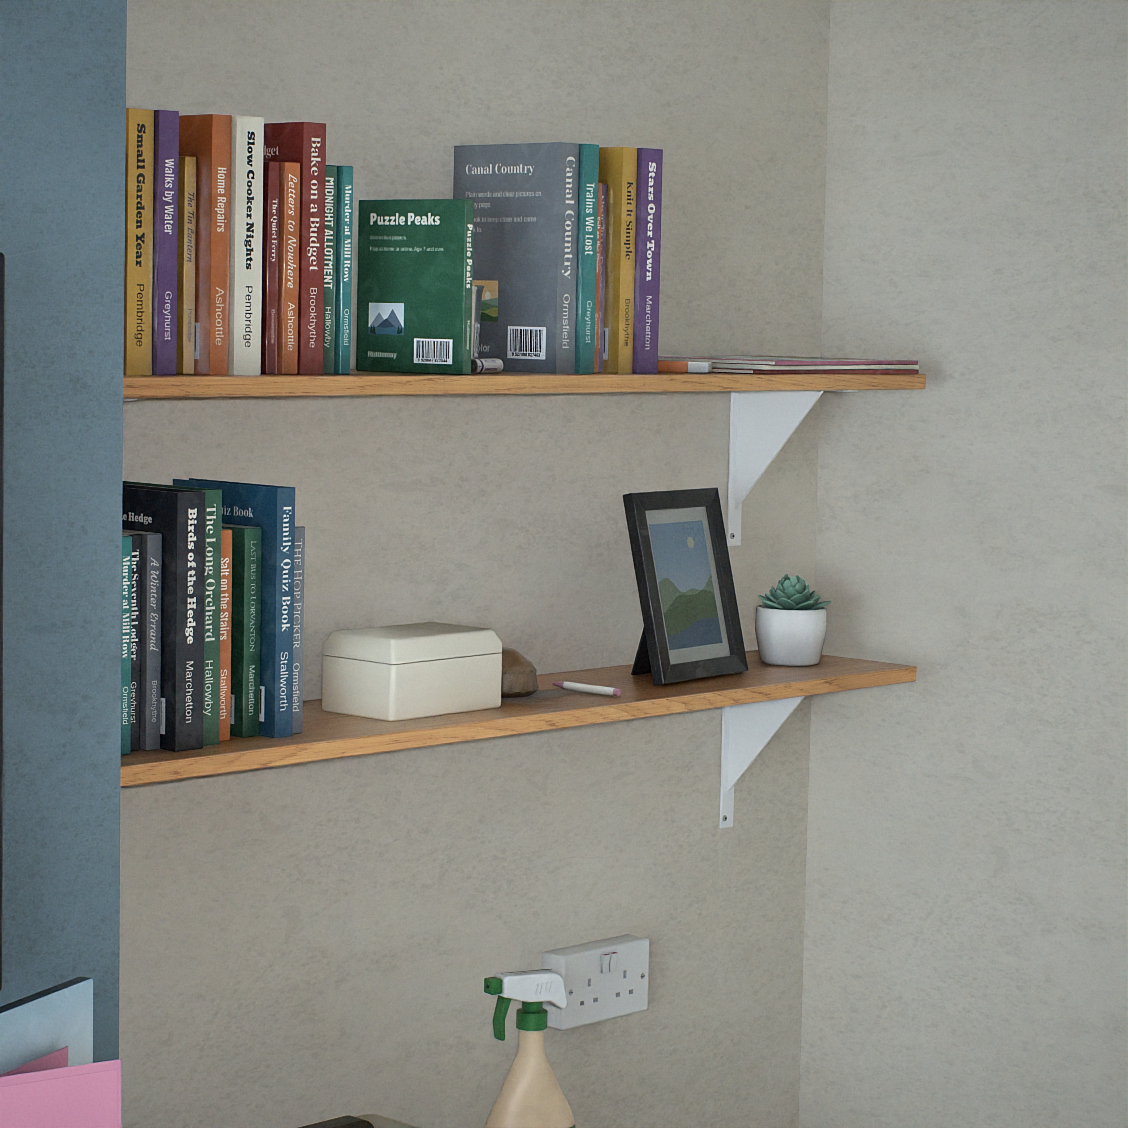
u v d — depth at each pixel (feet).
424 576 10.045
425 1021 10.214
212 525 8.606
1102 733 10.715
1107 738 10.701
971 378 11.048
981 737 11.098
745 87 11.092
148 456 9.124
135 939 9.233
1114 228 10.571
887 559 11.371
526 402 10.348
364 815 9.923
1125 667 10.632
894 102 11.236
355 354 9.732
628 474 10.773
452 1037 10.319
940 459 11.169
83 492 7.530
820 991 11.714
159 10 9.020
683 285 10.917
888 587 11.374
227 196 8.526
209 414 9.292
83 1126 7.145
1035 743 10.926
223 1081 9.548
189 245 8.518
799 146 11.356
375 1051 10.046
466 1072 10.385
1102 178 10.596
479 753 10.309
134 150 8.289
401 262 9.263
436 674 9.354
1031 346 10.850
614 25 10.533
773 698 10.351
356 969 9.950
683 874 11.178
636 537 10.246
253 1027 9.626
